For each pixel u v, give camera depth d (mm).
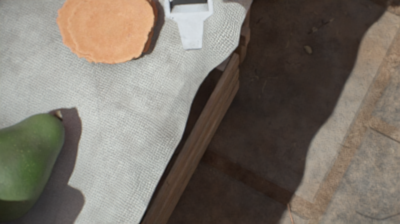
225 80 1585
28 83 1062
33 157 975
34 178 973
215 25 1087
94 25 1048
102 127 1054
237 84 1761
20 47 1070
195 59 1080
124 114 1057
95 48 1043
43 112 1056
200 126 1568
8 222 1033
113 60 1040
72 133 1052
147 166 1065
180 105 1081
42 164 983
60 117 1025
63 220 1034
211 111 1606
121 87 1063
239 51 1769
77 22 1049
